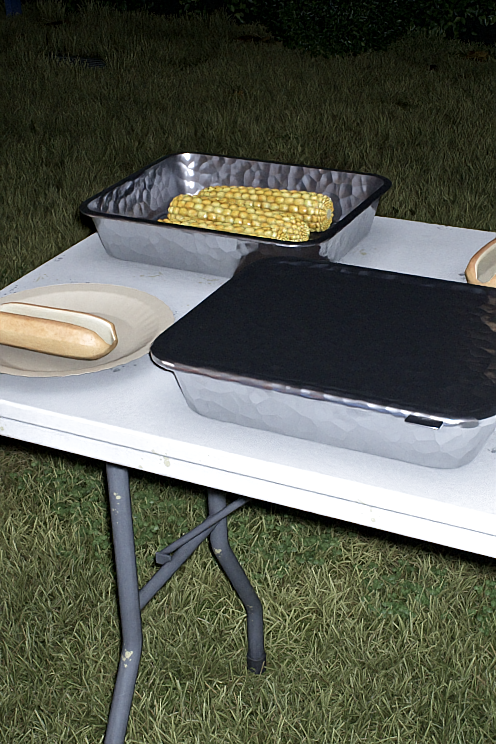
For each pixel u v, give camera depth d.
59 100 4.889
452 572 2.093
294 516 2.224
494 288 1.204
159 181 1.605
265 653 1.909
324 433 1.068
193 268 1.430
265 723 1.763
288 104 4.717
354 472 1.037
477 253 1.363
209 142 4.313
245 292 1.217
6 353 1.257
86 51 5.737
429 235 1.521
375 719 1.791
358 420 1.040
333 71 5.235
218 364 1.078
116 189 1.522
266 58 5.404
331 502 1.046
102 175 4.094
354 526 2.223
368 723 1.797
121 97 4.895
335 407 1.042
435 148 4.196
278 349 1.102
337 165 4.122
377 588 2.052
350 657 1.906
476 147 4.118
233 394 1.088
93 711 1.807
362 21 5.051
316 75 5.042
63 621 2.007
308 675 1.840
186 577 2.115
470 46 5.544
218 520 1.514
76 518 2.250
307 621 2.021
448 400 1.009
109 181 3.909
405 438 1.029
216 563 2.118
